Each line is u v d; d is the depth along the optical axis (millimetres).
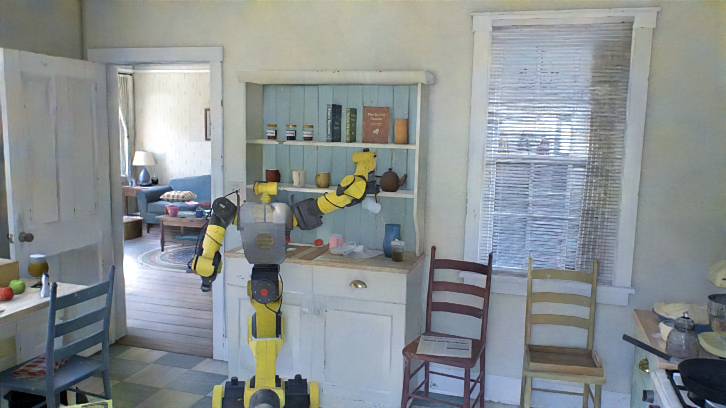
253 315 3252
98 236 4182
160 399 3567
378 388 3388
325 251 3582
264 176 3897
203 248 2904
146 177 9301
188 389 3707
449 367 3716
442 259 3513
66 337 3192
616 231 3335
